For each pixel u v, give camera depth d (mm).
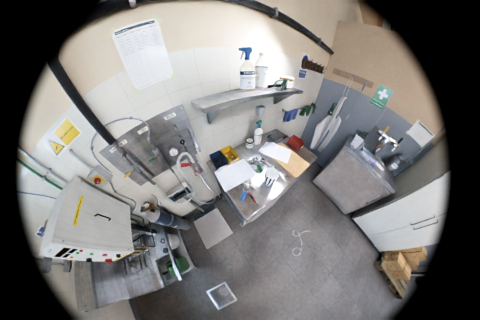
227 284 905
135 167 495
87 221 245
